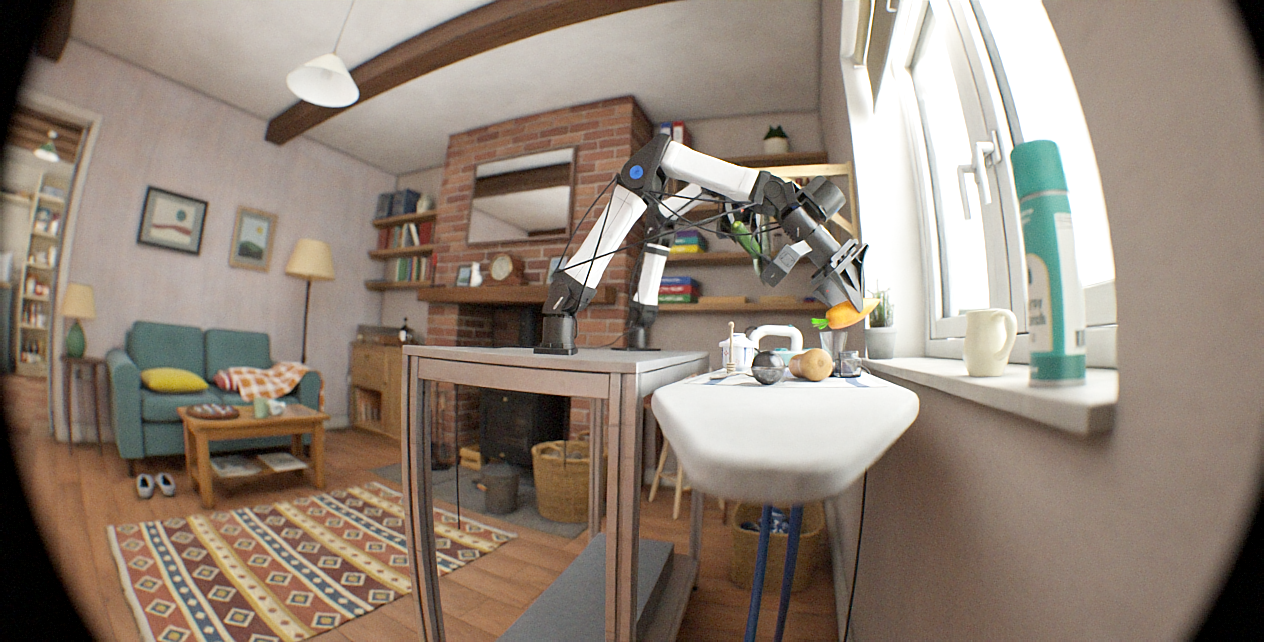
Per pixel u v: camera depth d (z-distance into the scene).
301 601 0.928
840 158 1.818
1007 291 0.662
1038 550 0.230
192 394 1.652
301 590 0.985
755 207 0.777
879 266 1.314
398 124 2.990
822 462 0.227
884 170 1.343
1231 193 0.078
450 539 1.666
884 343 1.118
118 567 0.570
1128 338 0.167
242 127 2.404
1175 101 0.107
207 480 1.278
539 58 2.304
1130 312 0.166
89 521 0.653
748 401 0.482
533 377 0.635
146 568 0.662
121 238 1.544
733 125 2.915
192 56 1.628
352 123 2.890
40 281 1.661
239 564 0.971
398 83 2.169
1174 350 0.123
